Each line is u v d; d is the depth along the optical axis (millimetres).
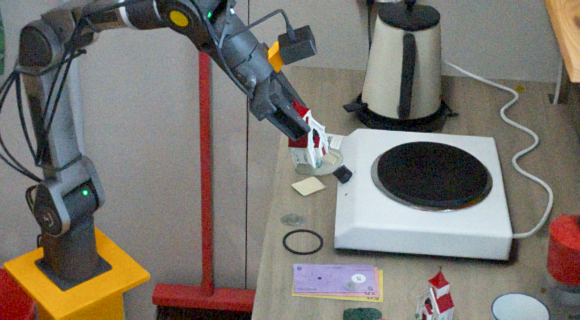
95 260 1586
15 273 1592
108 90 2336
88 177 1534
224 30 1213
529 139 1981
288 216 1739
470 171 1726
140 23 1250
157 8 1227
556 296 1514
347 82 2154
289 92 1313
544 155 1934
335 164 1326
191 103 2338
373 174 1727
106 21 1288
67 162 1489
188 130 2377
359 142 1822
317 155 1329
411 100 1949
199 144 2395
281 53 1241
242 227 2513
